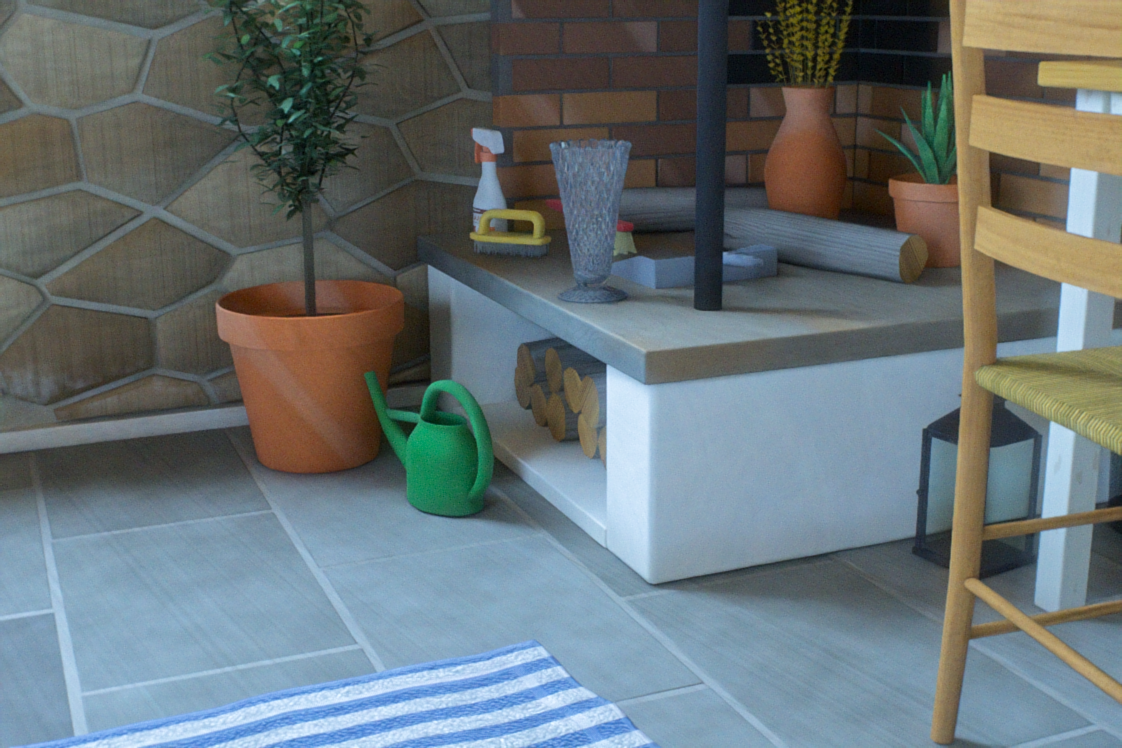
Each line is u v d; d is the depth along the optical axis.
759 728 1.669
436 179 2.924
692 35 2.980
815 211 2.708
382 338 2.517
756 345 2.013
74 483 2.520
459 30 2.844
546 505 2.403
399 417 2.460
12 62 2.539
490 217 2.669
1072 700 1.723
